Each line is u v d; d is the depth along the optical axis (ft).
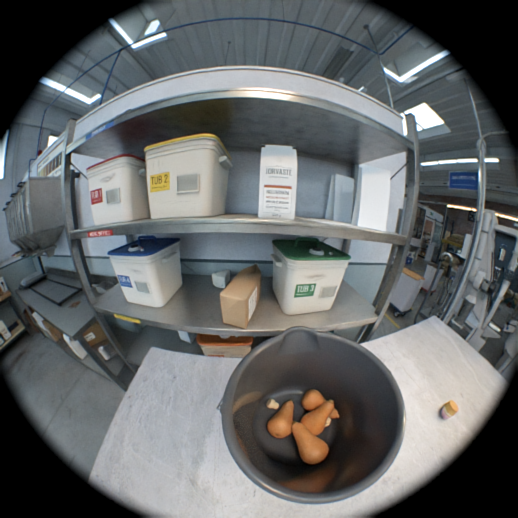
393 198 2.521
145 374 1.114
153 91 1.482
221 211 1.843
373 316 1.730
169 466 0.334
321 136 1.490
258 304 2.099
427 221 16.836
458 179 2.021
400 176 2.320
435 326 1.541
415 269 11.827
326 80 1.556
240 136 1.714
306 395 0.971
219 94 0.782
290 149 1.312
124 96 1.355
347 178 2.039
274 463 0.419
